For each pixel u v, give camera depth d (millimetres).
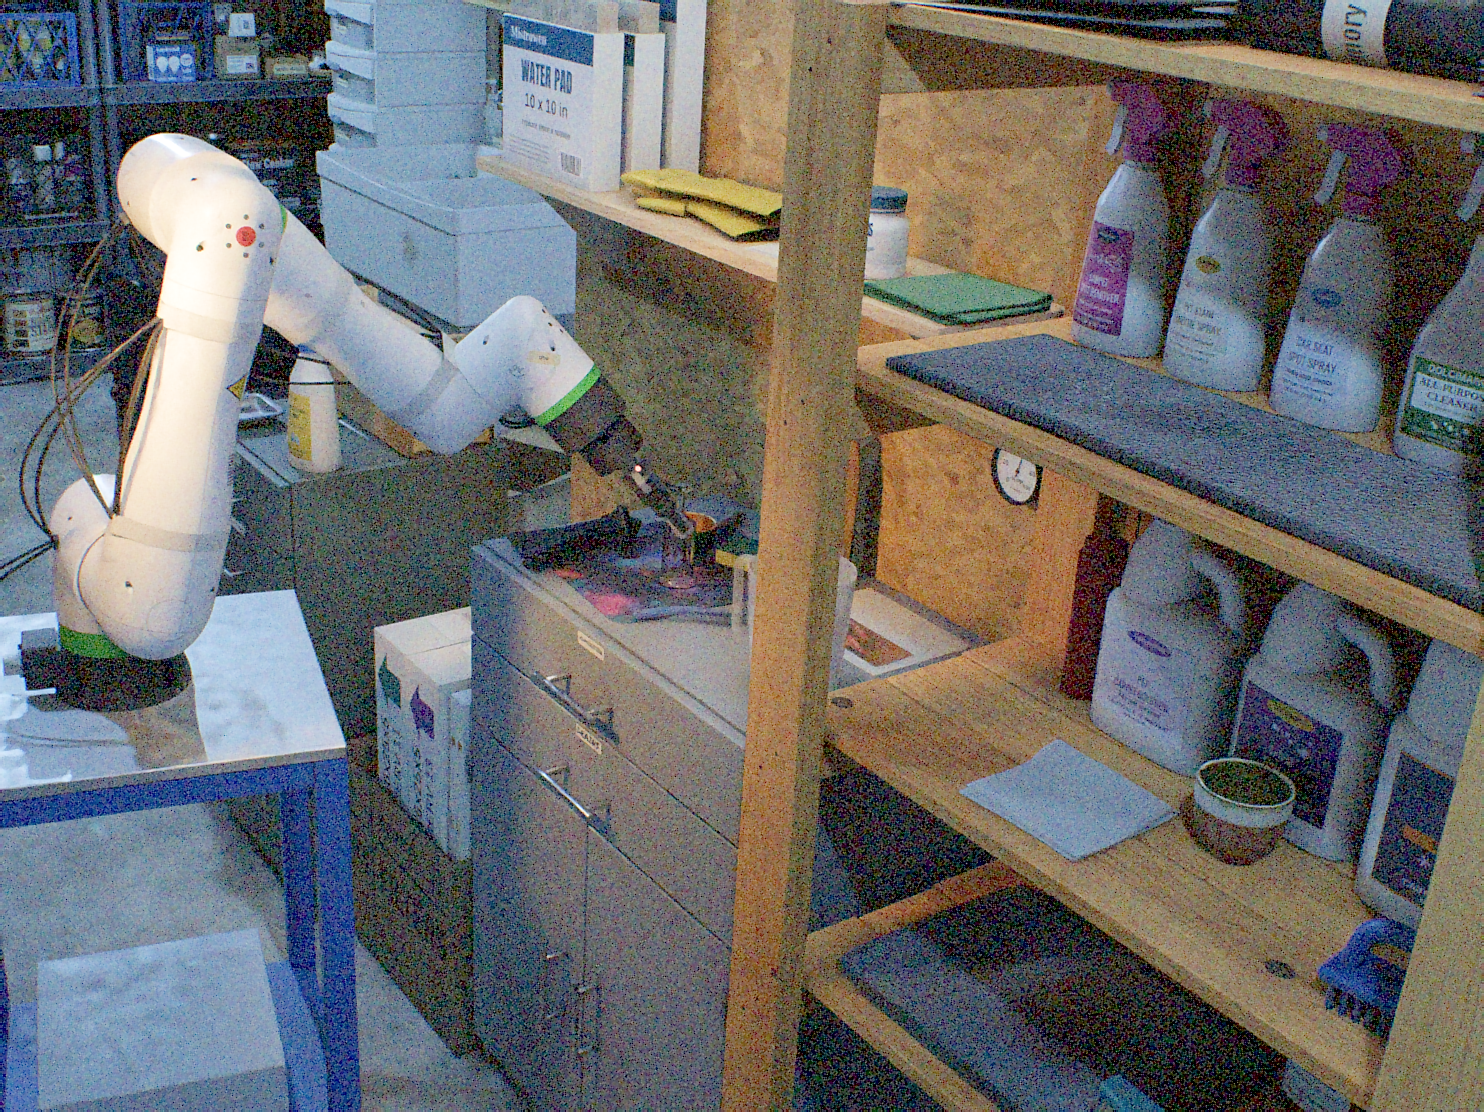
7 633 2123
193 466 1733
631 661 2006
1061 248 1891
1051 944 1920
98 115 5400
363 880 2832
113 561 1753
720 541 2351
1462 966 1125
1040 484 1950
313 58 5895
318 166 5002
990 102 1938
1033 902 1991
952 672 1866
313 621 2736
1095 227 1681
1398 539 1232
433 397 2061
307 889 2441
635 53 2288
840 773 1934
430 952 2645
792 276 1578
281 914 2963
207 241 1670
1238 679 1651
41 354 5567
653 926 2072
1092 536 1785
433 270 4530
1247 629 1639
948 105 1994
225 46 5604
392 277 4755
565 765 2175
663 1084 2128
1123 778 1638
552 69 2358
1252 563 1757
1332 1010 1347
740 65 2305
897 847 2043
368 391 2043
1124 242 1650
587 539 2267
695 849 1955
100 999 2230
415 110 5210
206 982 2277
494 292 4515
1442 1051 1150
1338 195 1593
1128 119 1660
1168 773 1690
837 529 1642
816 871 1970
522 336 2055
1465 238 1497
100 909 2942
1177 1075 1720
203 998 2246
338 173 4893
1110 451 1383
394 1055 2642
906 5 1447
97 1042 2152
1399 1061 1181
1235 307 1564
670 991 2068
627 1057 2196
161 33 5686
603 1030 2239
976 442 2063
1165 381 1574
